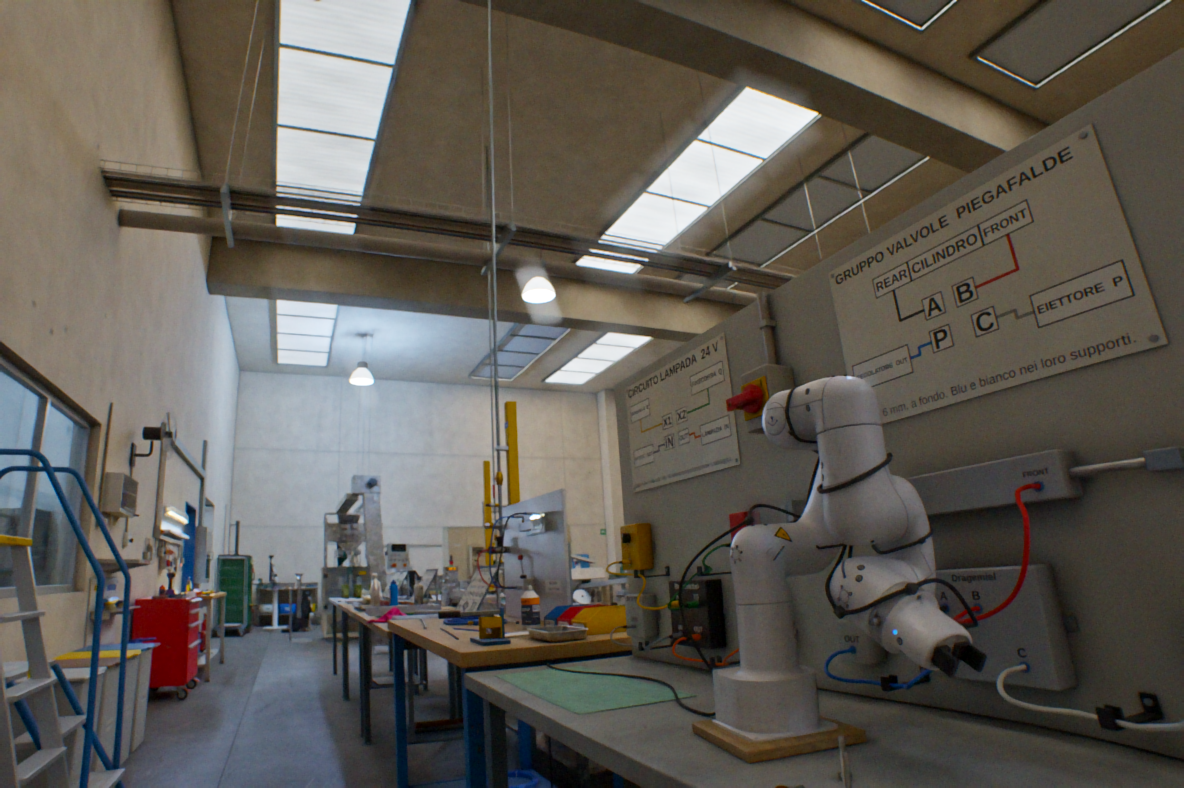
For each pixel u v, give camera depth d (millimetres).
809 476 1139
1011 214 791
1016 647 720
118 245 4297
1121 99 679
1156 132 649
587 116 6859
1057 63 6014
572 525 16922
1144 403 647
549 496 2445
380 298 9539
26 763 1859
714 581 1351
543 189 8257
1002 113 6519
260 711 4727
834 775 641
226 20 5173
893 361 973
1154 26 5655
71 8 3093
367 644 3984
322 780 3088
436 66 5983
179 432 7276
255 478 14164
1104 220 687
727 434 1370
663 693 1161
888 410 979
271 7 5094
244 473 14094
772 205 8741
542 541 2487
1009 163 796
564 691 1245
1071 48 5831
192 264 7363
